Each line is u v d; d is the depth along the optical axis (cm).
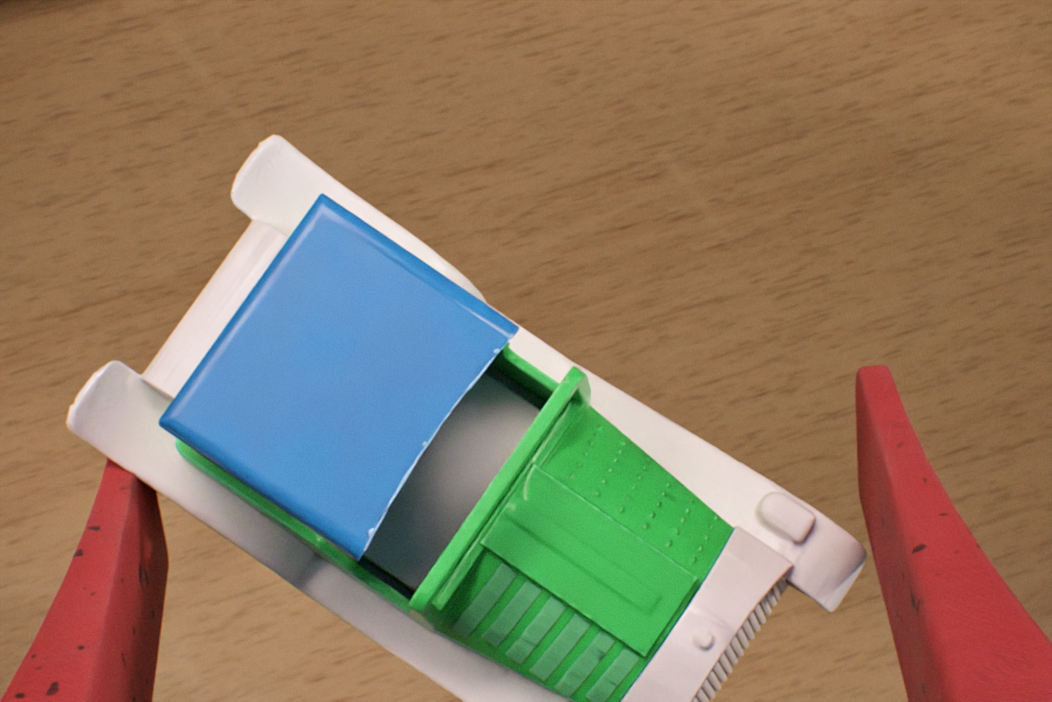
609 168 66.9
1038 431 65.6
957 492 64.6
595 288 65.4
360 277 27.0
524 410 30.3
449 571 27.3
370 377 26.9
